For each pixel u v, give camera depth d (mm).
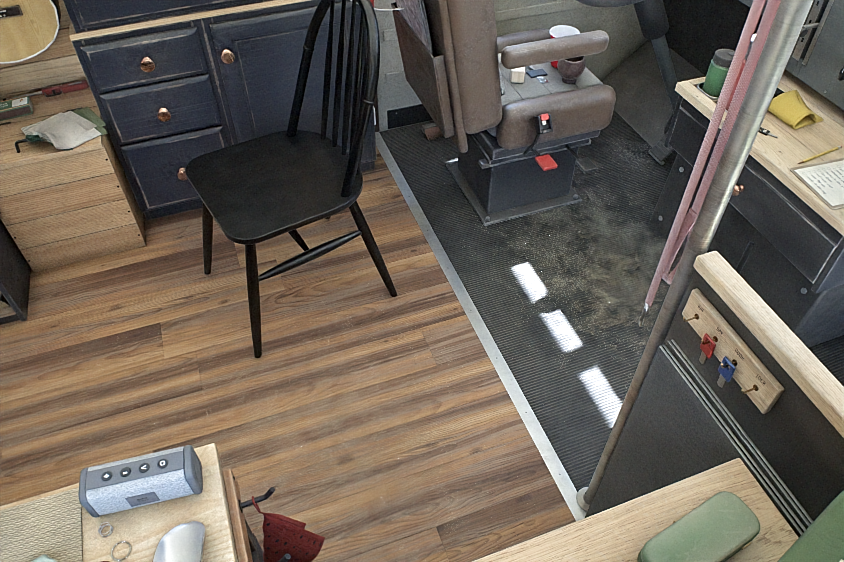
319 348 1983
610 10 2738
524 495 1661
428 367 1934
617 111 2864
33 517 1003
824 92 1842
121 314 2076
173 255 2258
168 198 2281
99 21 1802
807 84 1891
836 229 1557
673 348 1089
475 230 2341
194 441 1767
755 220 1828
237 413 1827
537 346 1986
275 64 2085
